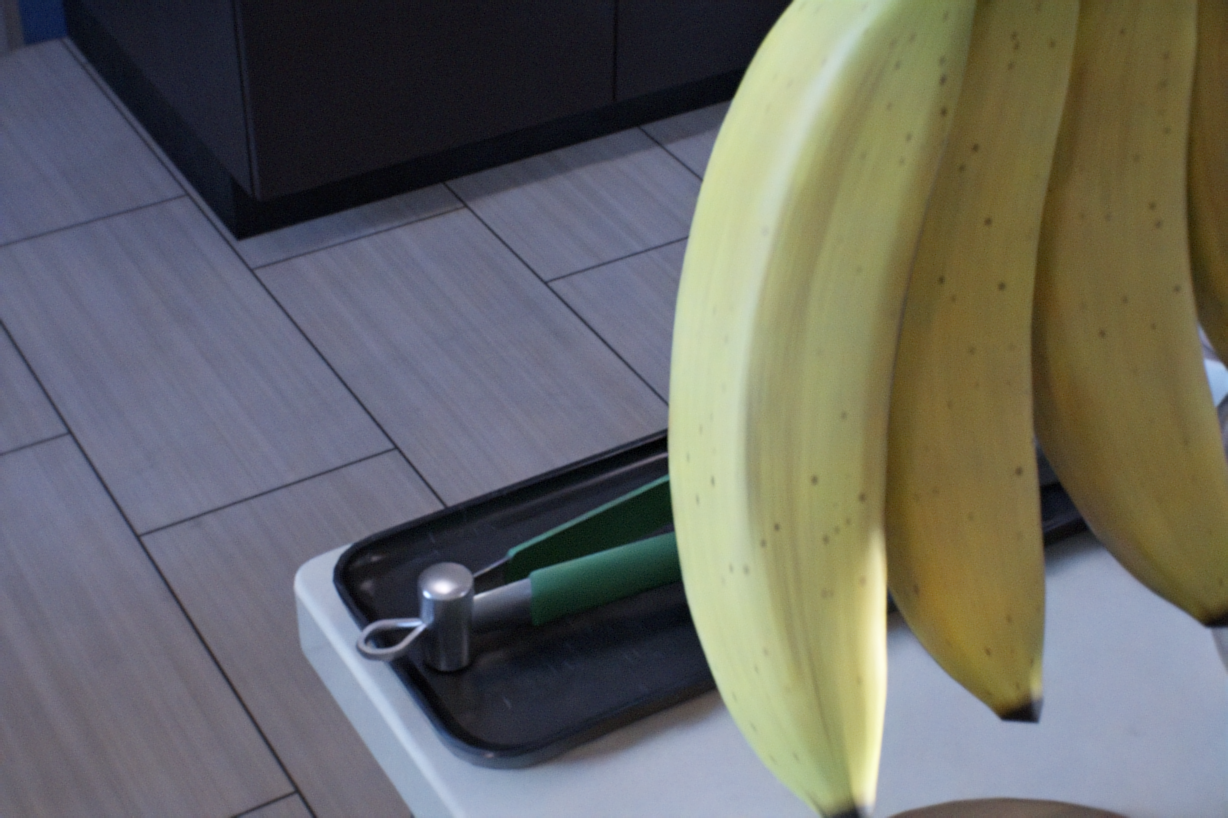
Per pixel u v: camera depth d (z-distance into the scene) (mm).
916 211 358
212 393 2293
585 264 2509
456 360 2349
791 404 365
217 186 2537
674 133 2762
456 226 2572
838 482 369
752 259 360
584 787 574
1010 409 395
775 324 361
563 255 2524
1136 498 421
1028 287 389
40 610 2013
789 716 369
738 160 364
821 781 370
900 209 357
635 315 2425
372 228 2565
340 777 1848
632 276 2489
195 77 2476
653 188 2650
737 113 366
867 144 351
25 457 2200
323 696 1927
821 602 369
